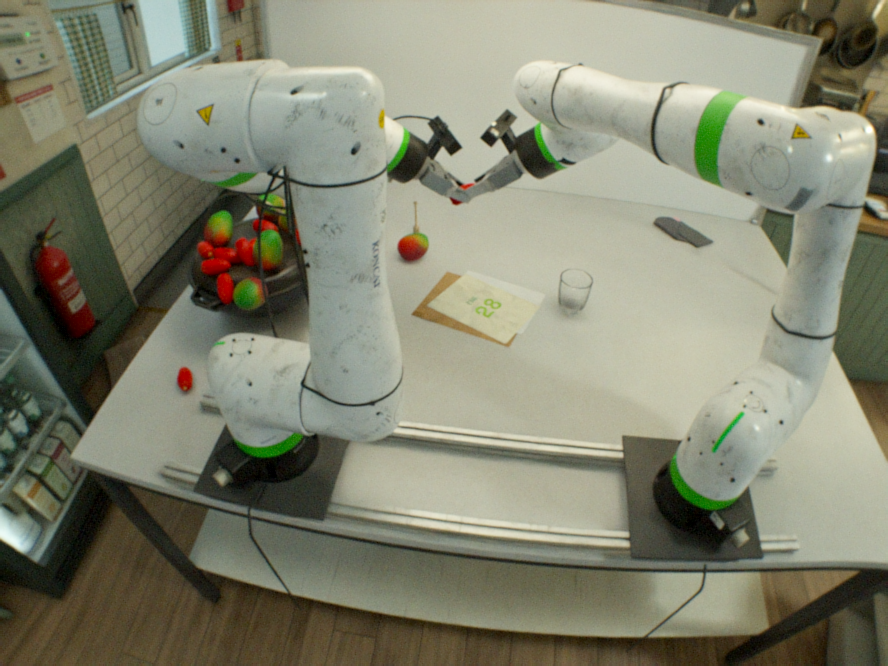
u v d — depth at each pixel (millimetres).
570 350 1149
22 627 1314
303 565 1382
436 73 1512
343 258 537
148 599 1447
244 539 1430
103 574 1488
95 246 2178
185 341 1153
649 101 584
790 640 1341
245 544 1418
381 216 538
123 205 2352
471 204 1651
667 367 1111
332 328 597
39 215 1760
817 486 856
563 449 913
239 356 715
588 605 1300
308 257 552
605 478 900
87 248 2119
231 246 1159
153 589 1477
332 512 814
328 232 514
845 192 499
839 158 434
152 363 1095
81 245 2071
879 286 1867
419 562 1406
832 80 2880
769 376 695
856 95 2690
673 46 1318
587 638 1426
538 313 1244
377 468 914
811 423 978
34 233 1748
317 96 432
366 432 703
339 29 1440
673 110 550
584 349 1152
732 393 682
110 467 877
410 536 816
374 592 1332
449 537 811
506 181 979
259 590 1525
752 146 472
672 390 1059
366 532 820
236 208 3435
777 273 1421
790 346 690
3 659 1248
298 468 847
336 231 514
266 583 1331
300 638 1414
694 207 1675
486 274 1360
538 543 786
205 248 1090
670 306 1276
